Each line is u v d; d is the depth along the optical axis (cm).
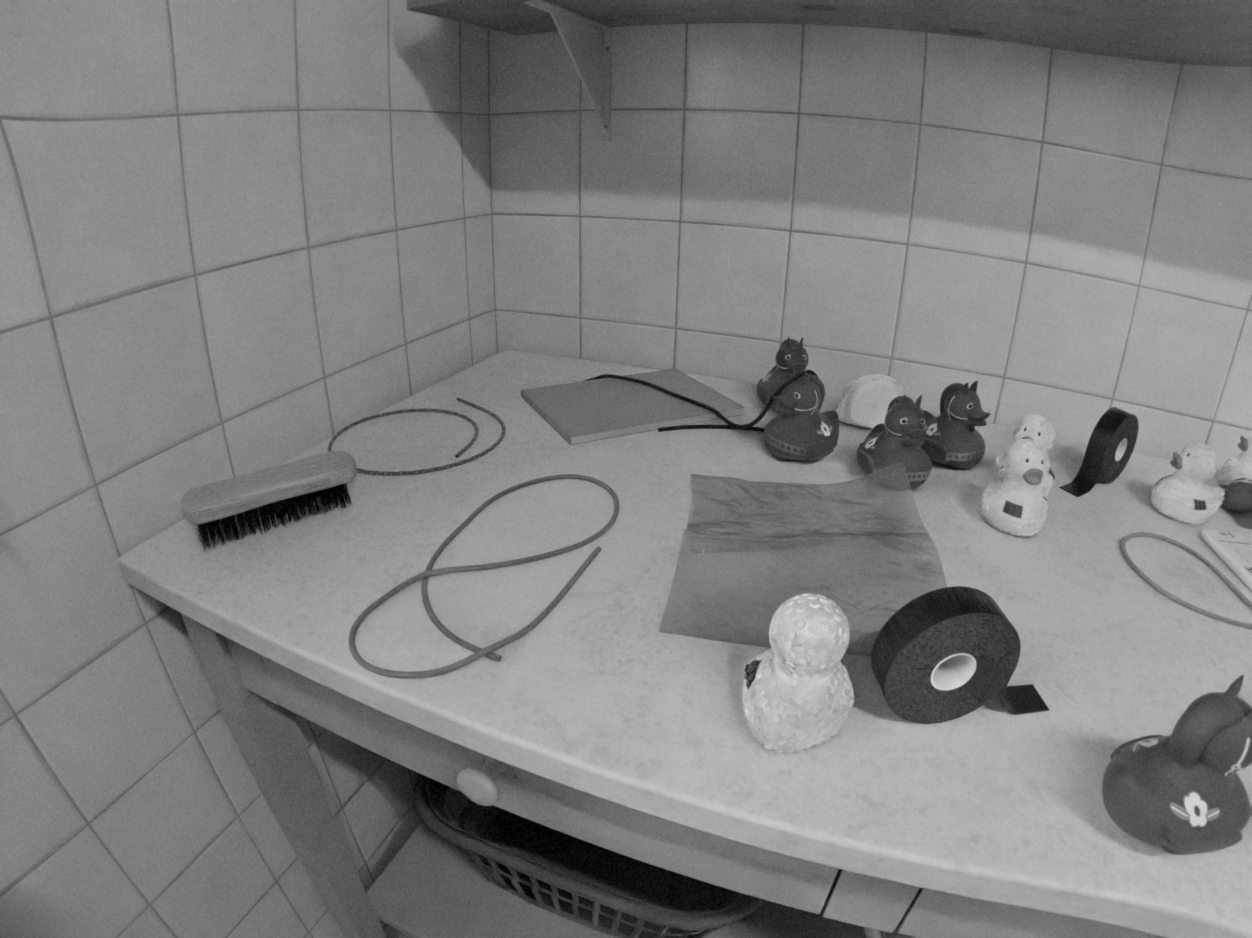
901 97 72.3
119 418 51.0
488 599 47.9
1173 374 71.8
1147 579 49.3
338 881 73.6
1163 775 27.0
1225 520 59.4
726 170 84.4
